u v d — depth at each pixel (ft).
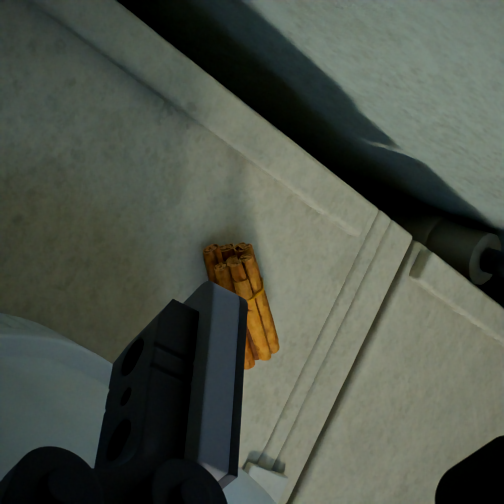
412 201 3.251
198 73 1.959
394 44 2.025
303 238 2.349
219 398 0.513
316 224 2.367
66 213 1.887
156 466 0.482
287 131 3.132
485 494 0.644
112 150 1.920
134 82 1.913
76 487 0.422
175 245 2.089
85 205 1.911
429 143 2.557
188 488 0.456
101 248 1.962
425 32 1.895
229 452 0.495
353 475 2.735
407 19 1.876
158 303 2.099
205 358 0.527
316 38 2.203
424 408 2.885
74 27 1.755
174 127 2.006
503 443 0.651
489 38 1.790
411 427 2.866
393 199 3.350
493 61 1.878
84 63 1.829
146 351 0.533
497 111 2.117
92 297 1.979
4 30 1.708
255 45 2.453
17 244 1.833
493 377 3.100
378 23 1.959
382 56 2.120
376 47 2.087
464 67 1.970
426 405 2.888
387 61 2.135
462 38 1.843
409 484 2.936
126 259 2.011
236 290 2.128
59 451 0.434
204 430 0.494
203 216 2.120
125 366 0.555
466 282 2.788
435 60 2.005
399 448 2.852
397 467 2.870
